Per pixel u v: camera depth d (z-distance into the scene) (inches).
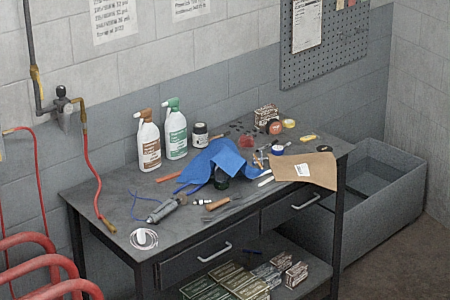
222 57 123.83
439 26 142.08
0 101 97.08
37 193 105.05
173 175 109.87
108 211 101.14
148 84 114.15
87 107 107.24
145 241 93.55
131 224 97.80
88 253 114.76
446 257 139.64
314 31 136.30
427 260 139.11
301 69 138.16
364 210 134.61
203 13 118.11
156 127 110.83
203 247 98.31
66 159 107.06
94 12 103.71
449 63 140.94
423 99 150.71
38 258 93.26
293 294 120.60
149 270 93.20
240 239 103.40
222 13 121.12
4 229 100.19
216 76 124.05
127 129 113.61
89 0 102.61
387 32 156.62
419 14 147.54
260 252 131.75
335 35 142.71
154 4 110.81
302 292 120.99
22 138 100.93
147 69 113.22
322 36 139.94
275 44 132.32
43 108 99.37
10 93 97.82
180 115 113.68
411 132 156.55
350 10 143.97
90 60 105.43
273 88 135.19
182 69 118.26
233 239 102.31
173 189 106.37
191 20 116.81
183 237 94.43
